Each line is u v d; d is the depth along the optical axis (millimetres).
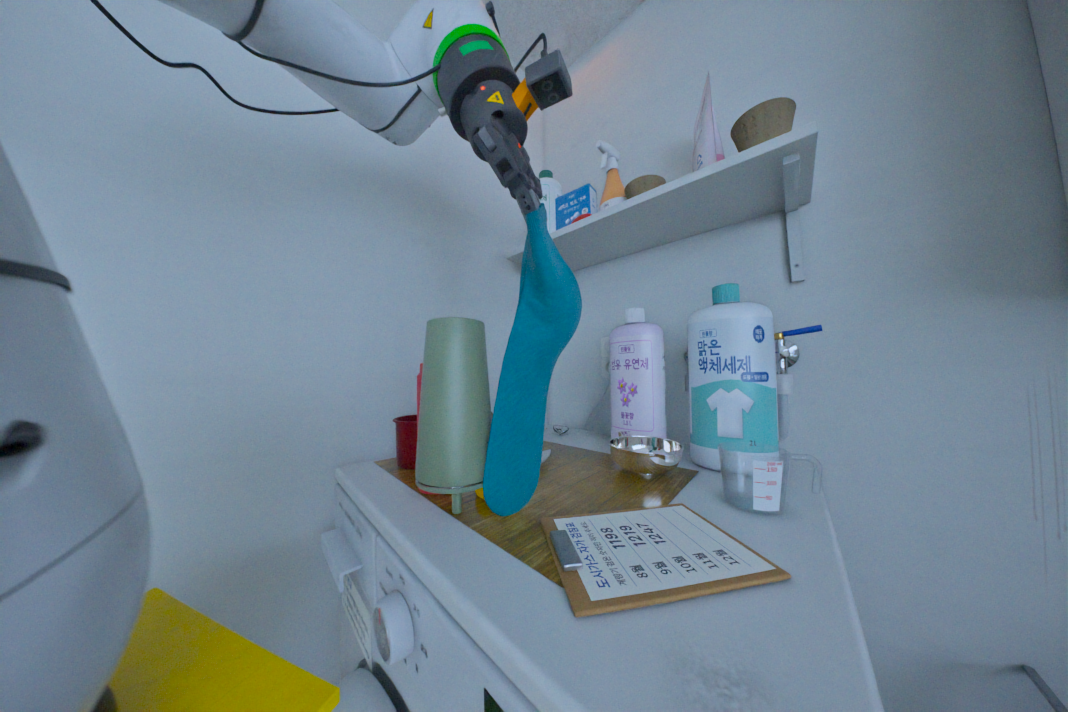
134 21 345
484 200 797
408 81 309
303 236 489
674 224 601
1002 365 356
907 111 418
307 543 474
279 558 445
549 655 147
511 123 320
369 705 260
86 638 56
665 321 696
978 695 354
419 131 427
